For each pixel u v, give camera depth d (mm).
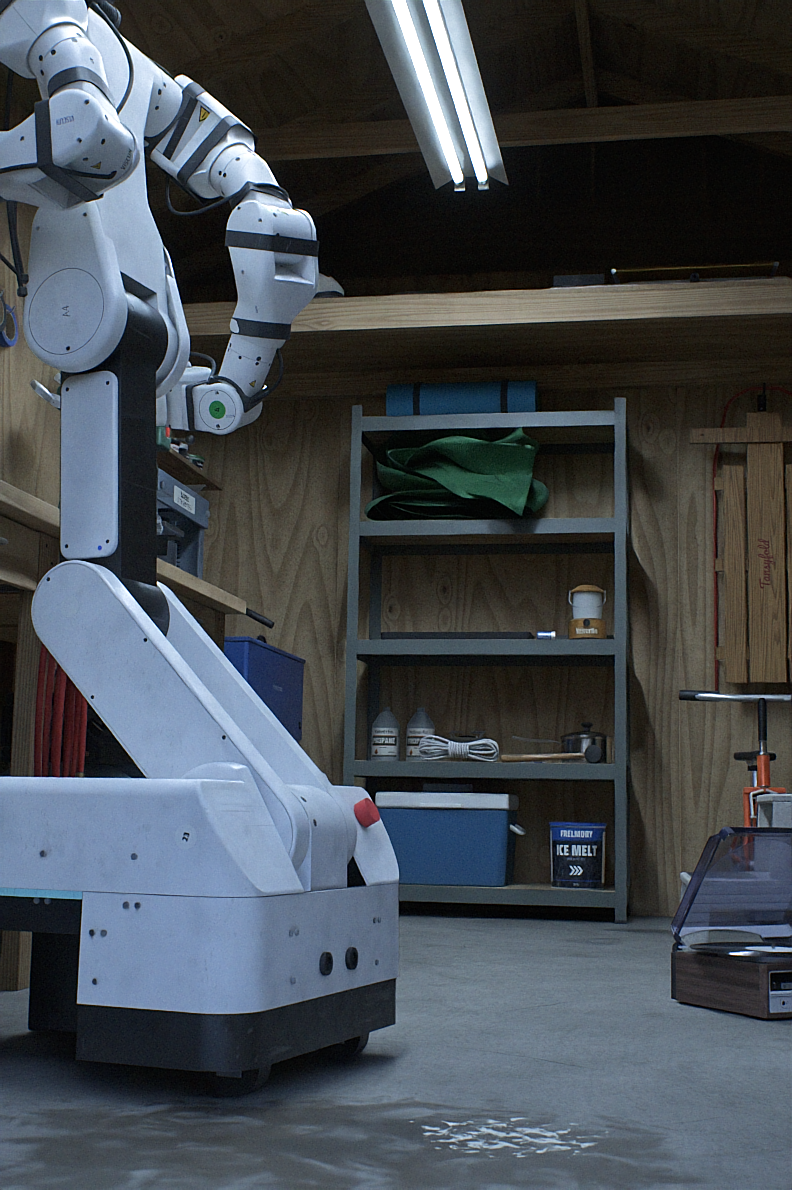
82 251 2152
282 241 2375
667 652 5293
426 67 3675
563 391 5483
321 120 5202
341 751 5450
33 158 1976
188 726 2000
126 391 2183
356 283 5683
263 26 4640
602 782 5272
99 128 1964
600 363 5437
